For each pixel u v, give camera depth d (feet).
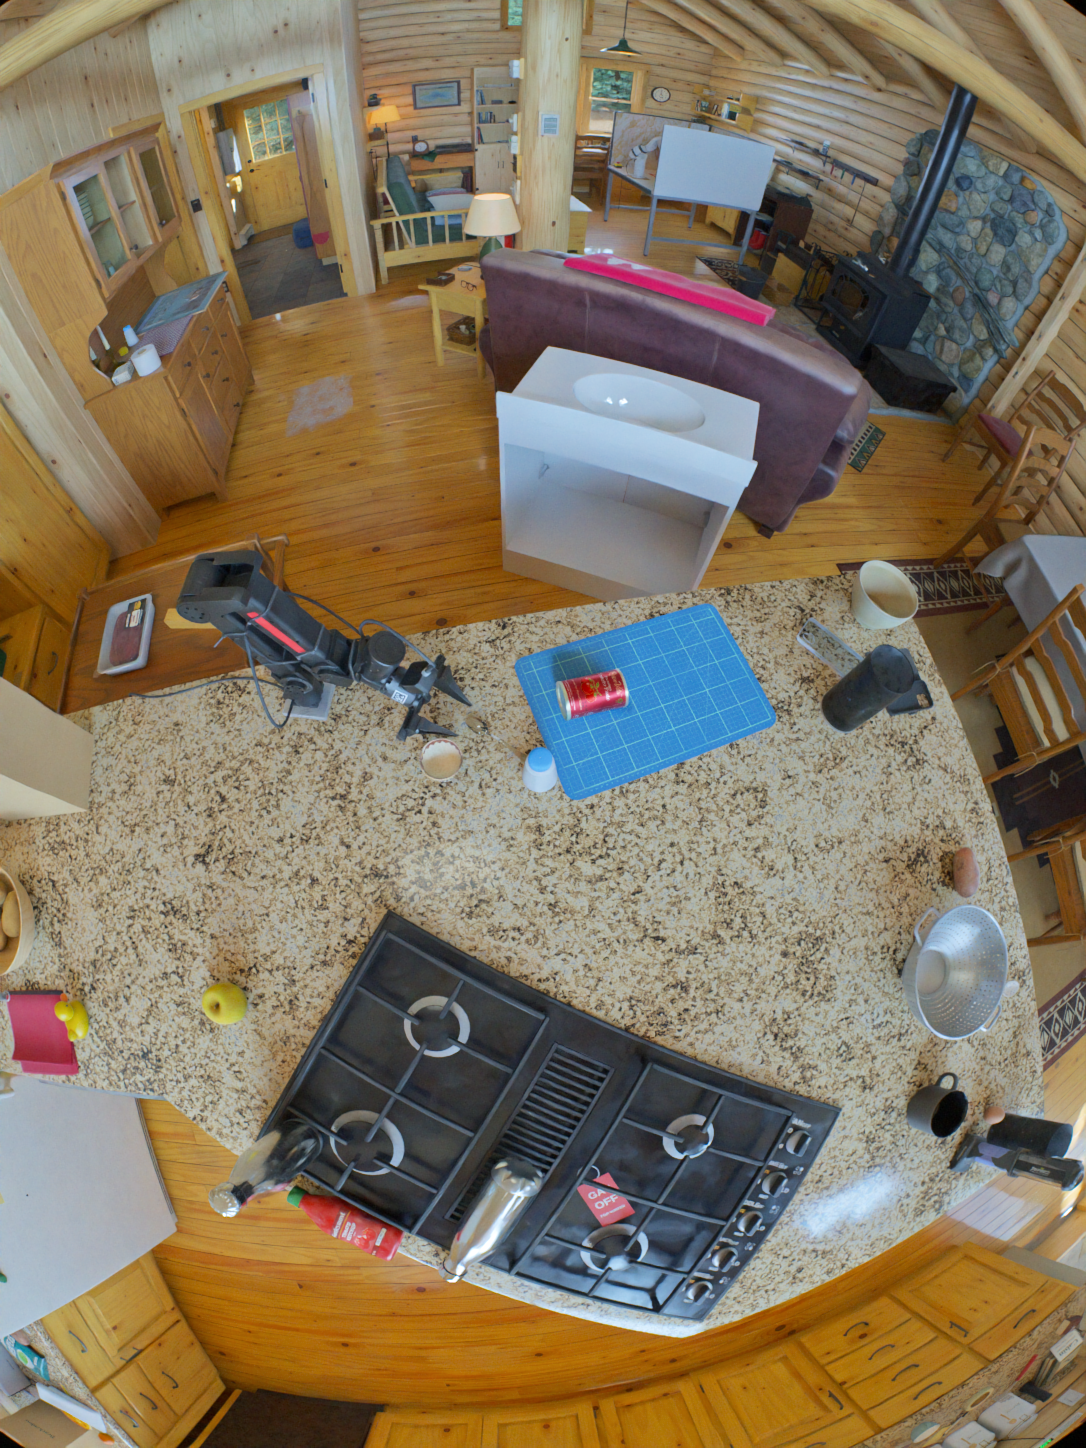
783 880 2.960
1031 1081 2.301
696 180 9.877
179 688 3.310
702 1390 2.551
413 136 12.331
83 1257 1.976
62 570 5.697
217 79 3.968
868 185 8.200
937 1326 2.034
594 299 5.519
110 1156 3.281
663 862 2.995
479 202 6.144
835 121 7.399
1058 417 6.589
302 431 8.576
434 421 8.644
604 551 6.960
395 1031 2.563
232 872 2.869
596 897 2.913
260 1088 2.384
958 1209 3.852
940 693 3.491
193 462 6.925
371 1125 2.282
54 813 2.874
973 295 7.234
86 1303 1.721
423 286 7.628
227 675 3.358
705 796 3.150
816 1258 1.946
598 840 3.036
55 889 2.705
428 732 3.104
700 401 5.113
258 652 2.471
